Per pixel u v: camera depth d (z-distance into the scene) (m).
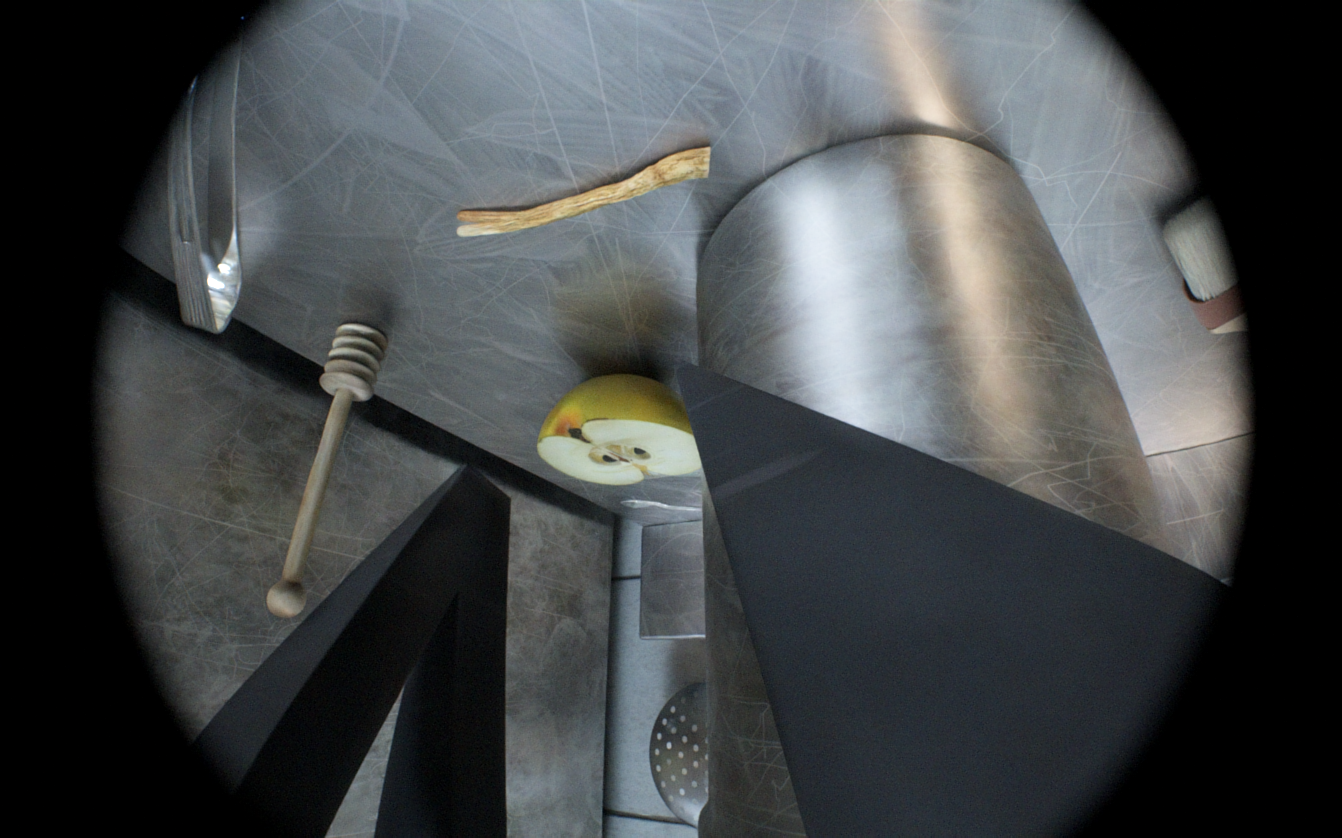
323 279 0.169
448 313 0.189
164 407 0.173
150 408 0.167
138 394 0.163
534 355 0.215
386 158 0.128
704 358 0.143
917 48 0.102
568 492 0.418
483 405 0.257
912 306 0.098
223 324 0.162
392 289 0.176
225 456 0.193
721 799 0.095
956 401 0.088
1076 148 0.121
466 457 0.323
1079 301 0.107
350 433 0.251
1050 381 0.088
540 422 0.275
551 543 0.386
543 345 0.209
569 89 0.113
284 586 0.152
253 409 0.207
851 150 0.121
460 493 0.069
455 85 0.111
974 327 0.093
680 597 0.436
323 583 0.223
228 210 0.136
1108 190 0.132
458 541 0.066
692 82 0.112
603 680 0.412
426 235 0.153
